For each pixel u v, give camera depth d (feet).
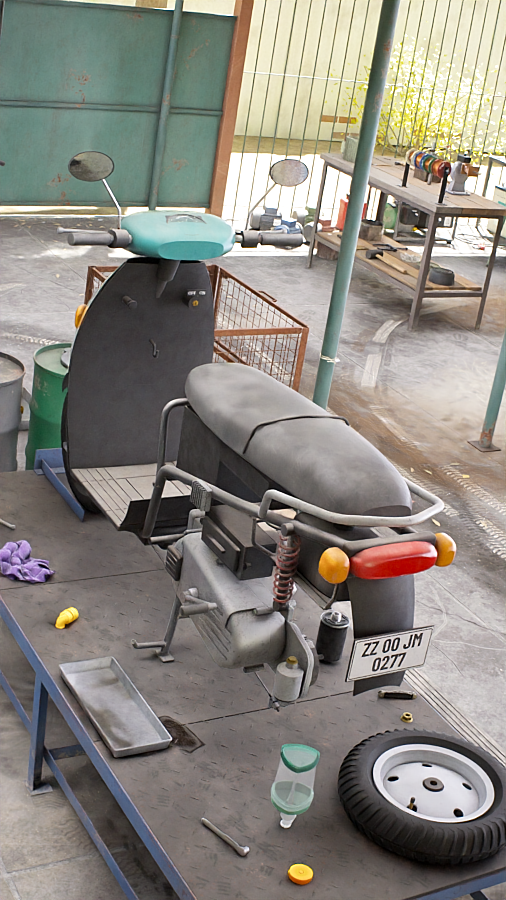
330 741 10.110
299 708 10.469
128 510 10.821
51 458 13.801
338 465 8.744
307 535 8.784
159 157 29.288
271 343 23.037
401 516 8.710
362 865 8.800
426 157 24.170
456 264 30.469
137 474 11.971
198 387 10.066
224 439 9.545
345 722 10.380
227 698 10.450
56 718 12.081
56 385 15.117
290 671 9.268
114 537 12.675
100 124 28.520
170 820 8.952
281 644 9.535
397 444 19.599
